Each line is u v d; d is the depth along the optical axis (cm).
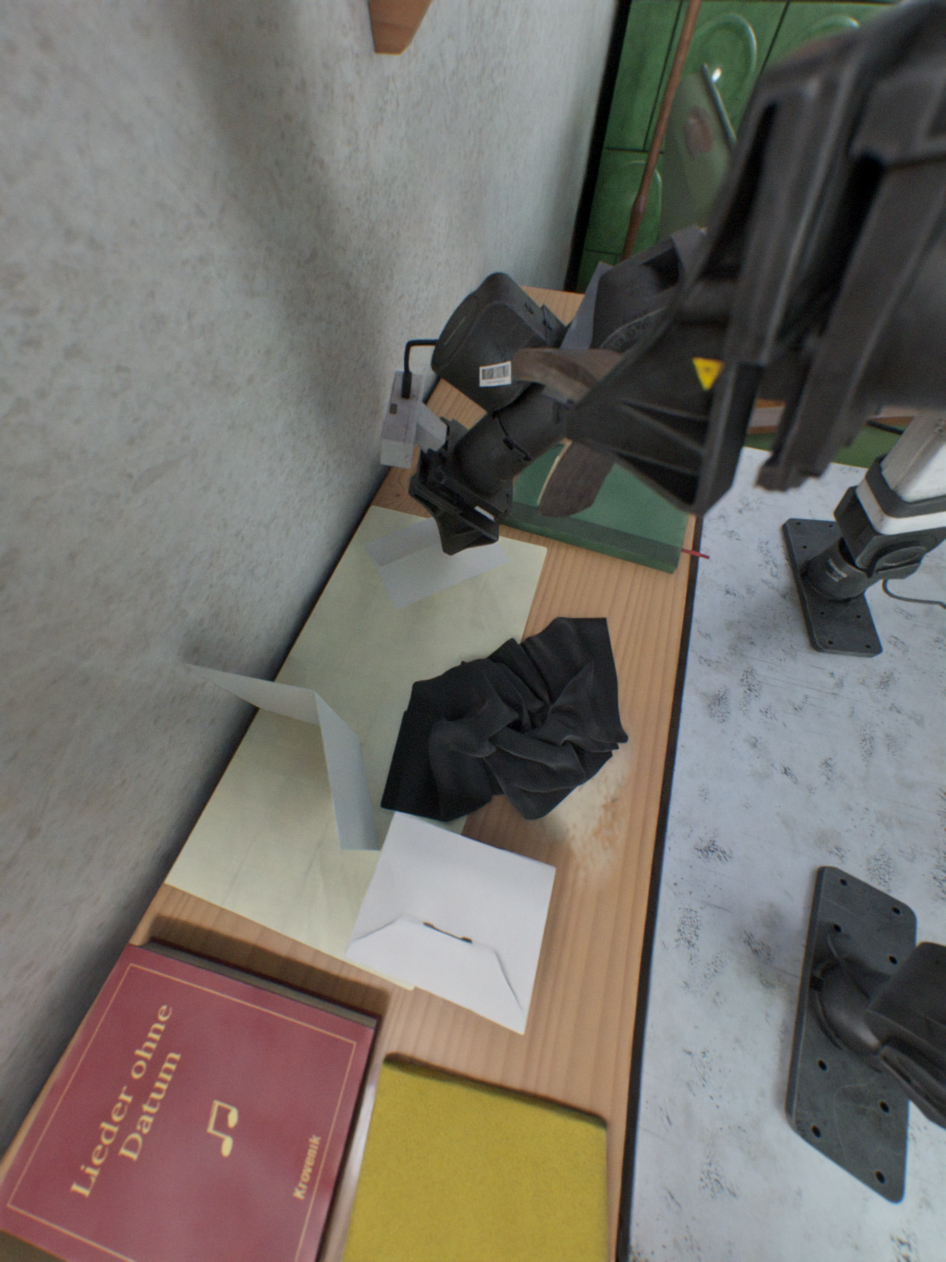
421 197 52.7
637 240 152.7
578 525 54.6
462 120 57.6
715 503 15.8
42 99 20.4
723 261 12.1
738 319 11.2
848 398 11.8
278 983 36.0
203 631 37.8
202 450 32.5
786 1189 34.4
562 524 54.7
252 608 43.4
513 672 47.3
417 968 30.9
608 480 57.8
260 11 28.8
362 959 31.3
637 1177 34.7
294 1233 28.5
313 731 45.4
